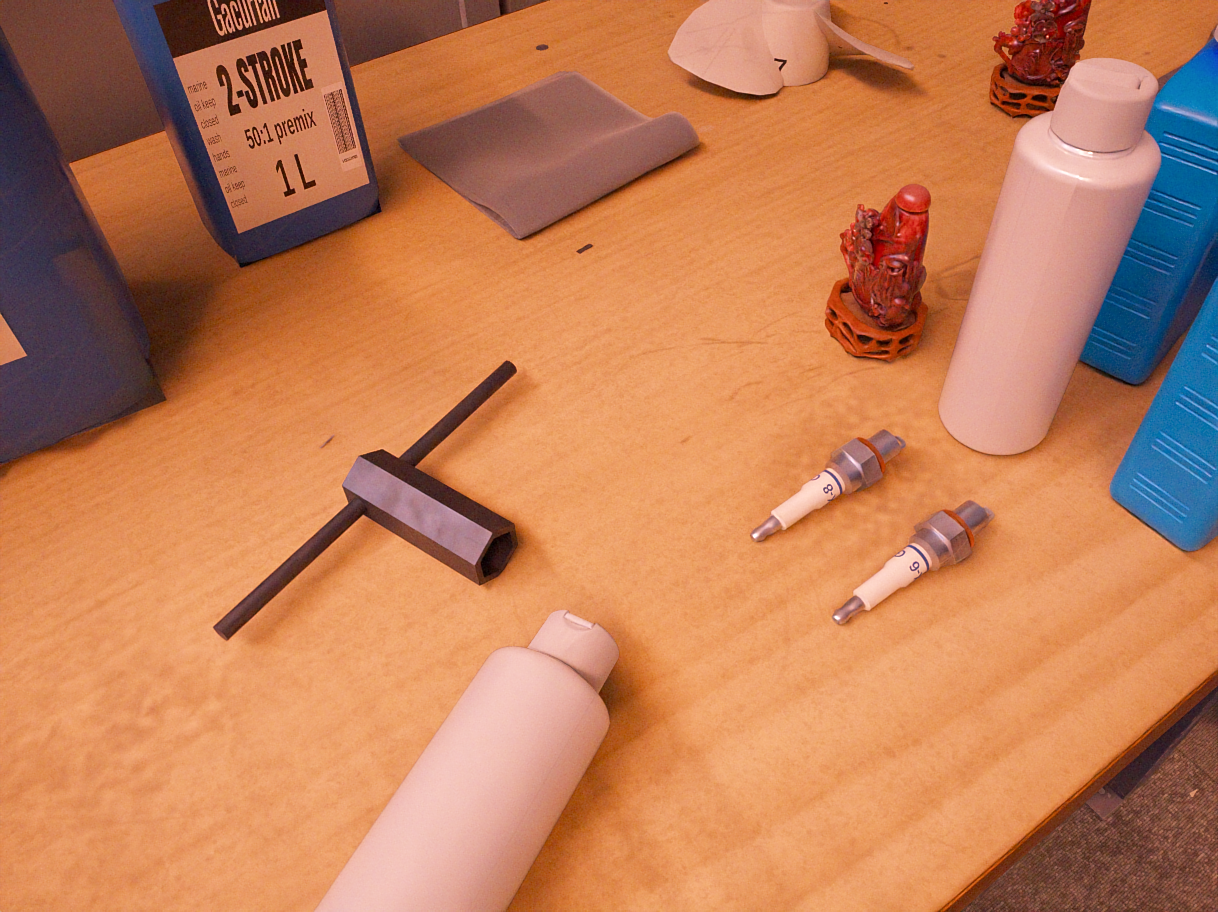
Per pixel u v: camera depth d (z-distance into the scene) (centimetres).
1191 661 37.7
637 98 67.1
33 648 40.1
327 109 52.4
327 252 57.0
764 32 65.8
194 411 48.8
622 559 42.0
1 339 41.6
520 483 44.9
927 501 43.4
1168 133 39.0
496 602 40.8
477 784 30.5
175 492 45.4
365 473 42.3
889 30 72.3
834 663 38.3
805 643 38.9
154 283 55.8
